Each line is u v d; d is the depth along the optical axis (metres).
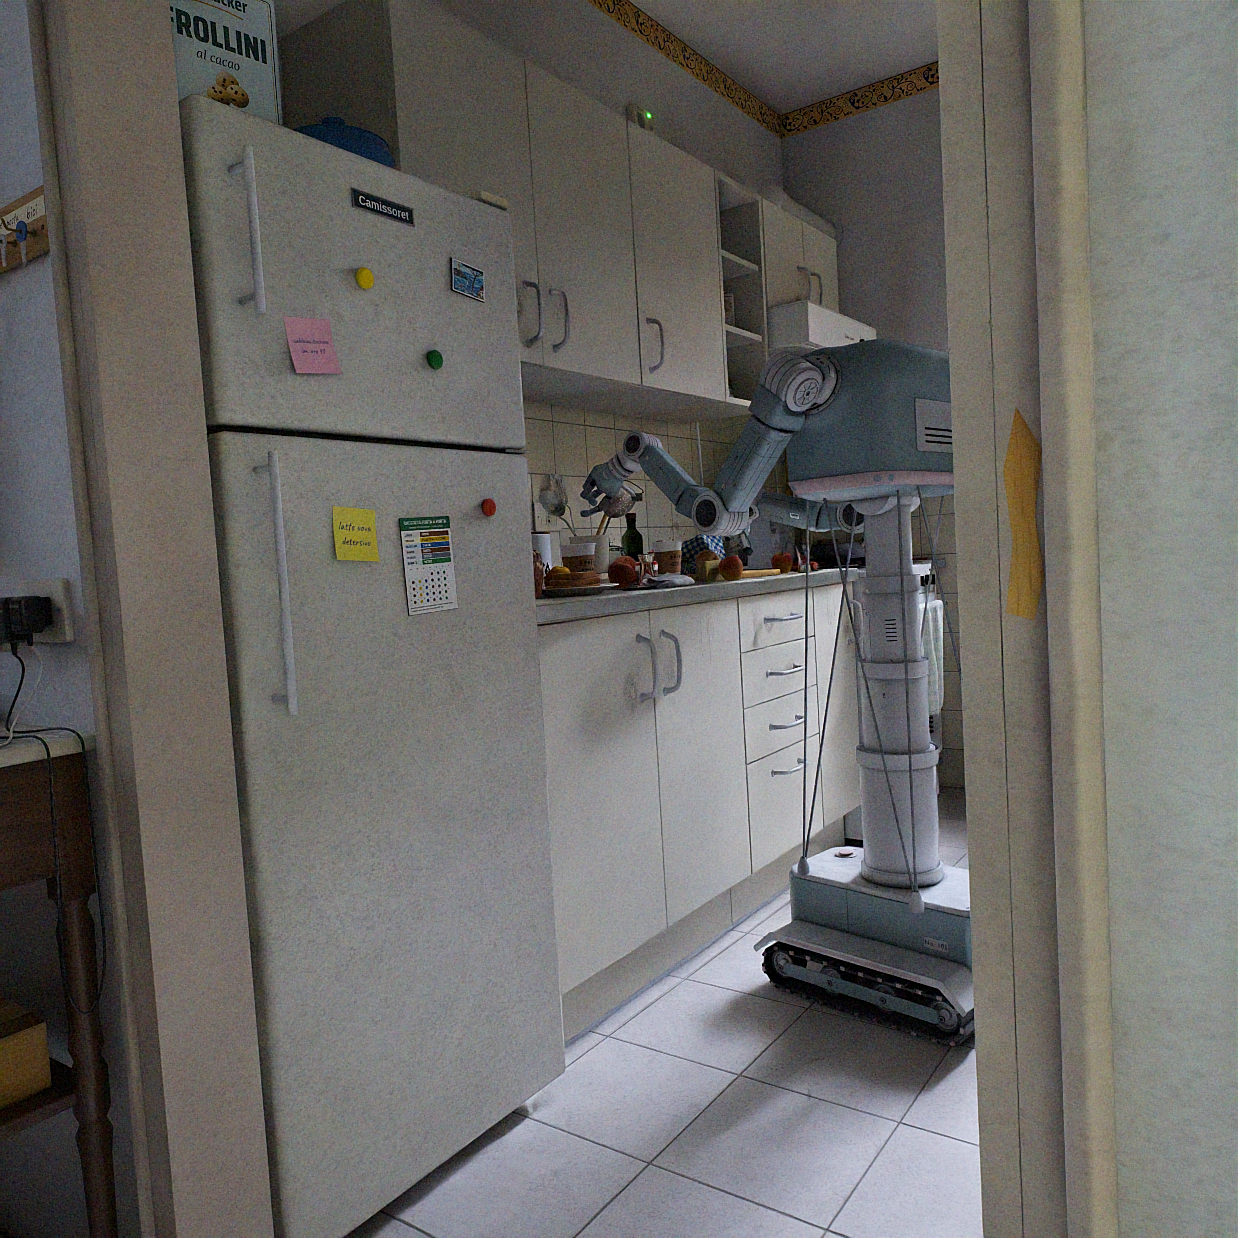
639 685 2.069
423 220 1.514
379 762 1.429
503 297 1.662
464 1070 1.564
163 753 1.161
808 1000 2.093
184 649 1.184
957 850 3.038
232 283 1.243
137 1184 1.191
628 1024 2.033
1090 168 0.522
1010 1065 0.575
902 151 3.723
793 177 3.985
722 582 2.351
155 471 1.157
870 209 3.813
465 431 1.583
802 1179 1.503
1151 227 0.508
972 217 0.547
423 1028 1.493
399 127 1.869
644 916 2.073
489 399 1.631
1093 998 0.539
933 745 2.112
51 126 1.114
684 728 2.214
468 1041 1.572
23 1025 1.188
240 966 1.241
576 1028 1.983
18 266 1.216
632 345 2.505
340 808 1.371
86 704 1.211
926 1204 1.430
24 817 1.133
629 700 2.038
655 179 2.603
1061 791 0.536
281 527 1.247
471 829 1.583
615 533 3.003
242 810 1.272
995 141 0.537
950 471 2.023
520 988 1.676
